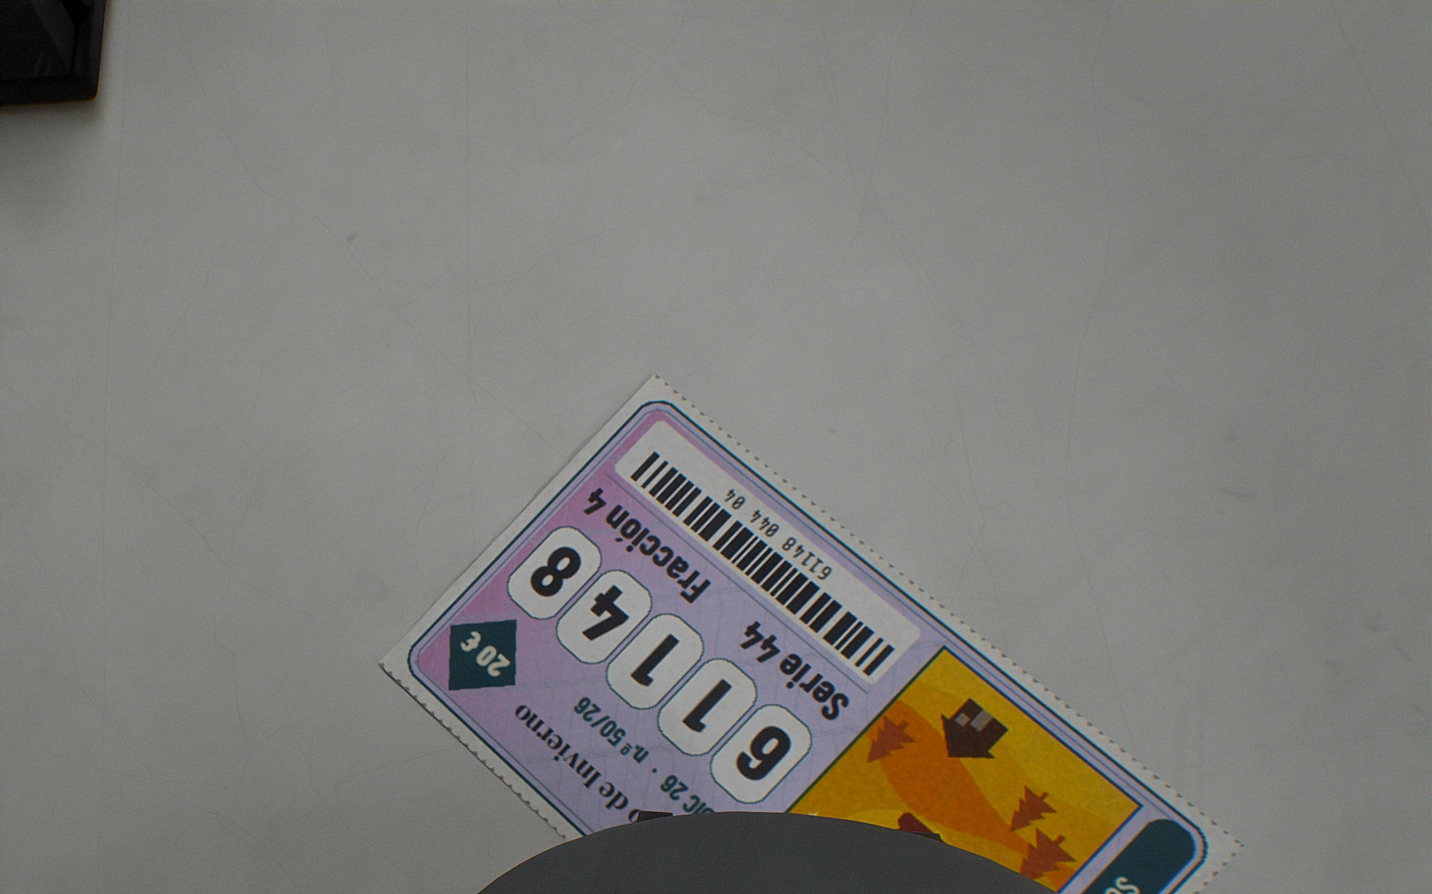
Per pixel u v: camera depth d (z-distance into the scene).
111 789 0.223
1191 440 0.201
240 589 0.226
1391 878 0.185
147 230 0.242
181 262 0.240
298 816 0.216
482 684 0.214
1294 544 0.195
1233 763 0.191
